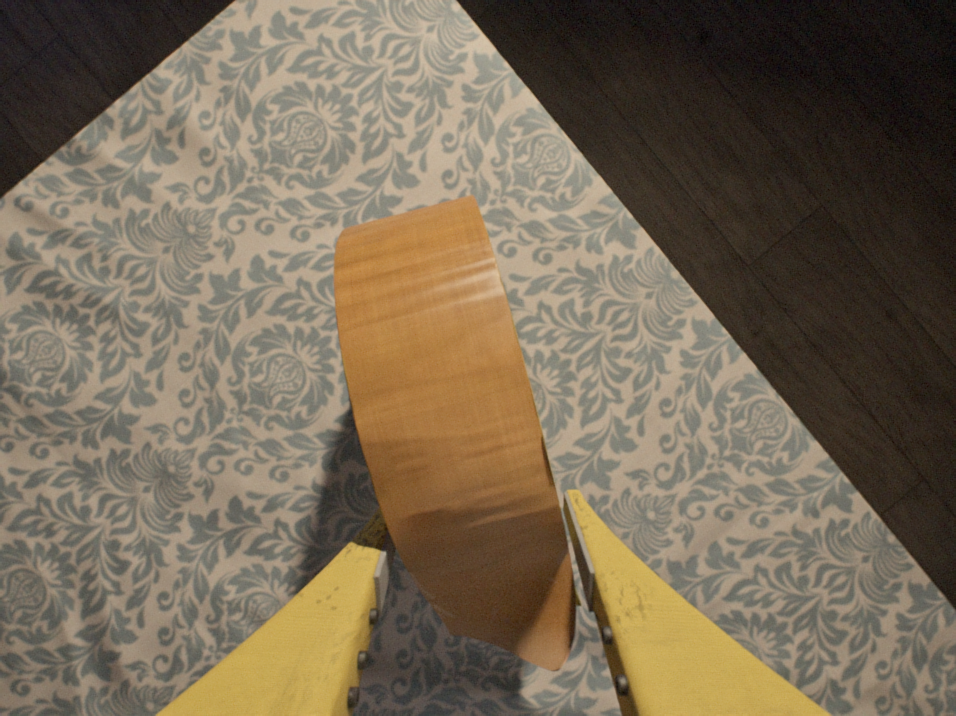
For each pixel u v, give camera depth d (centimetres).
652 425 25.4
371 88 25.2
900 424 107.1
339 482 25.5
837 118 106.2
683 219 106.6
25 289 25.4
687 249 106.7
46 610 25.6
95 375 25.4
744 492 25.4
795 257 106.7
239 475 25.5
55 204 25.3
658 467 25.4
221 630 25.6
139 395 25.4
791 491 25.4
